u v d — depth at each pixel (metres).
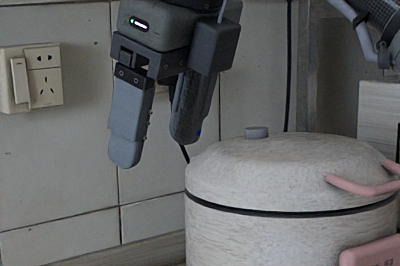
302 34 1.272
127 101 0.584
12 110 1.013
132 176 1.181
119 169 1.165
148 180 1.200
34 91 1.021
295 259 0.890
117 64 0.578
